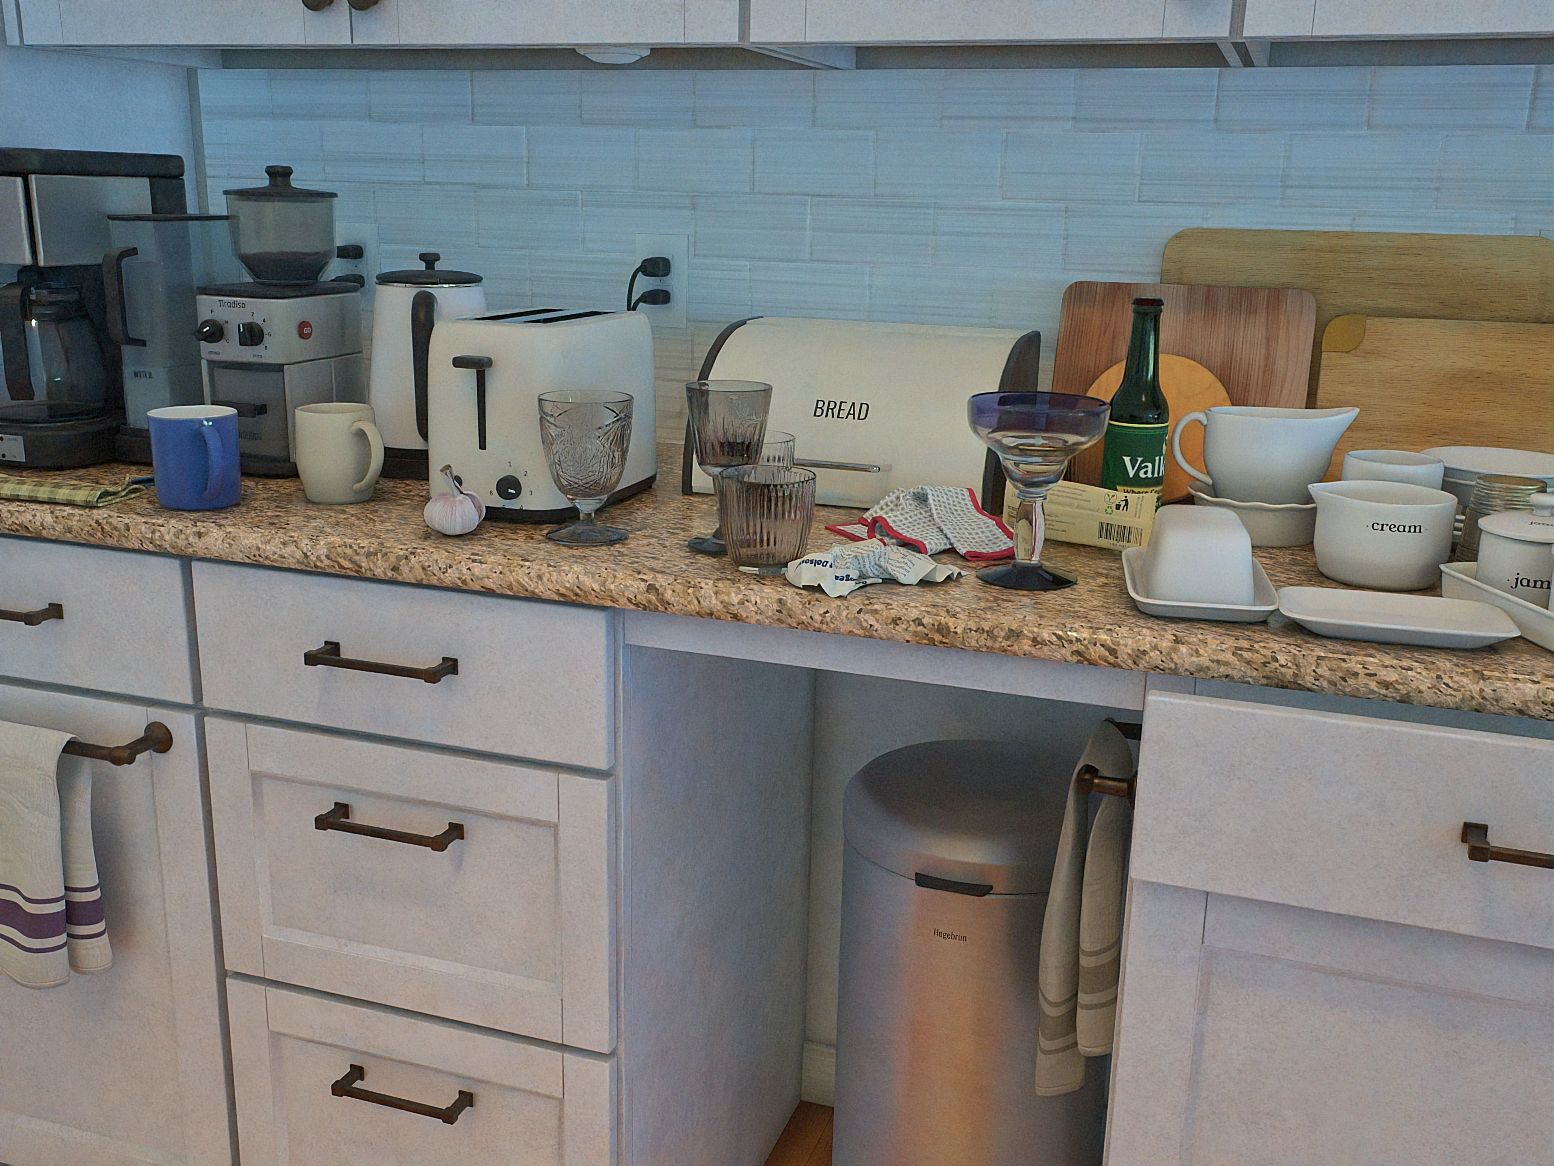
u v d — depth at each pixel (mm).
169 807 1524
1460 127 1540
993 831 1452
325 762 1444
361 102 1948
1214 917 1184
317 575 1394
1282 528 1411
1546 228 1537
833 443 1543
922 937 1476
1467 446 1490
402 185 1960
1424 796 1063
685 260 1849
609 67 1833
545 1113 1470
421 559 1332
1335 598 1194
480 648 1352
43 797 1465
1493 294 1537
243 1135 1605
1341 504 1269
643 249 1864
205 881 1533
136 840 1562
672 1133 1592
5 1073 1718
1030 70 1666
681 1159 1628
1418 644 1113
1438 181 1560
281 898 1515
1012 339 1600
